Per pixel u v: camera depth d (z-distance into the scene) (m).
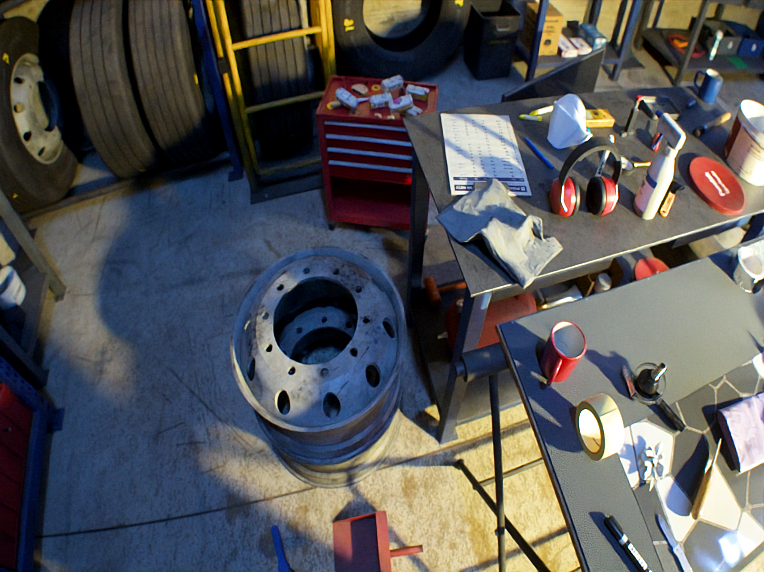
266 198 2.426
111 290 2.085
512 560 1.423
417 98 1.857
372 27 3.014
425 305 1.839
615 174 1.019
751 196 1.149
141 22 1.773
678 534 0.715
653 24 3.519
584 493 0.779
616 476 0.792
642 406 0.872
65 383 1.781
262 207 2.398
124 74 1.836
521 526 1.489
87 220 2.379
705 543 0.697
